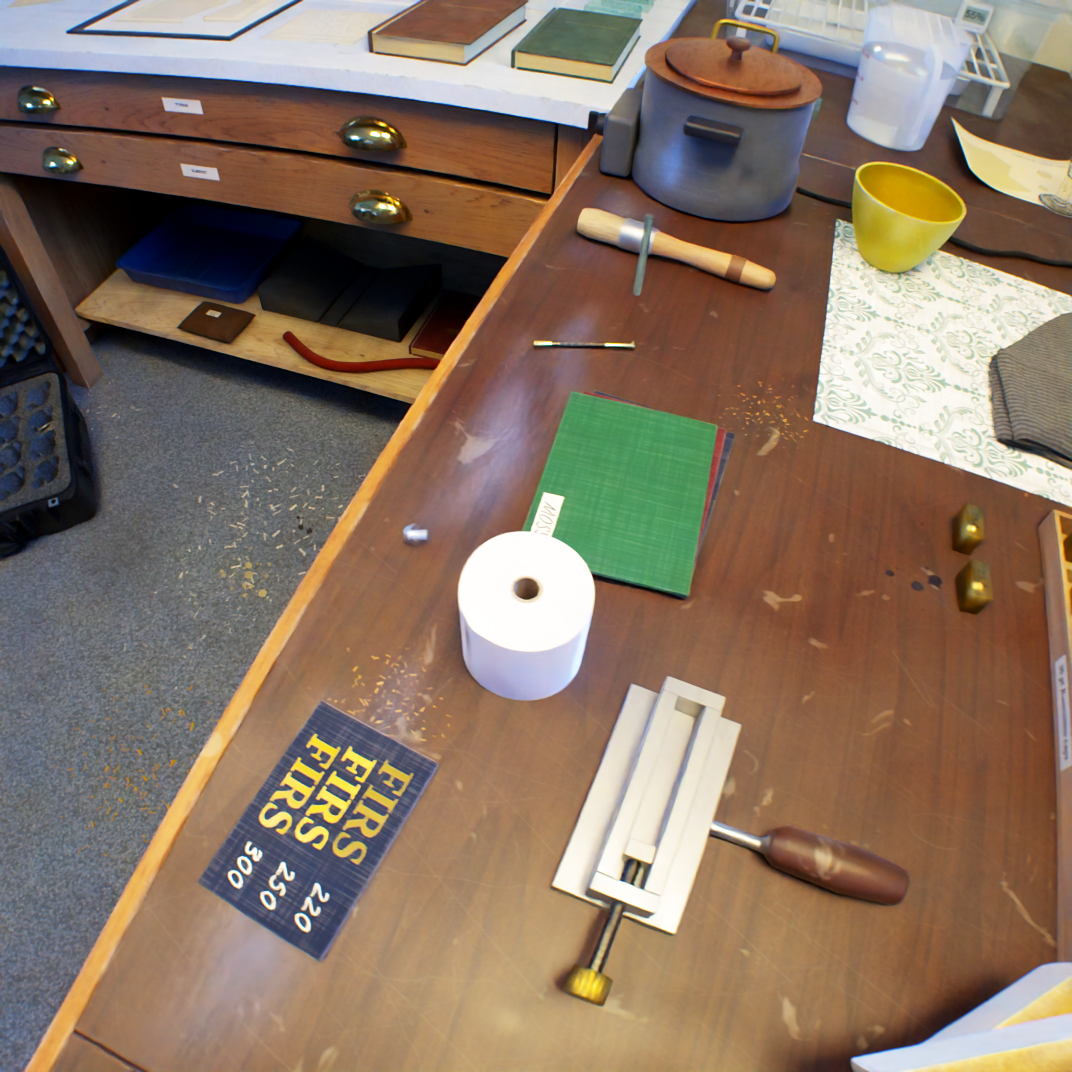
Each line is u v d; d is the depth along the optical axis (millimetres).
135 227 1848
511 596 353
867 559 440
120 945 303
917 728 376
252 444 1646
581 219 608
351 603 414
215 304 1580
